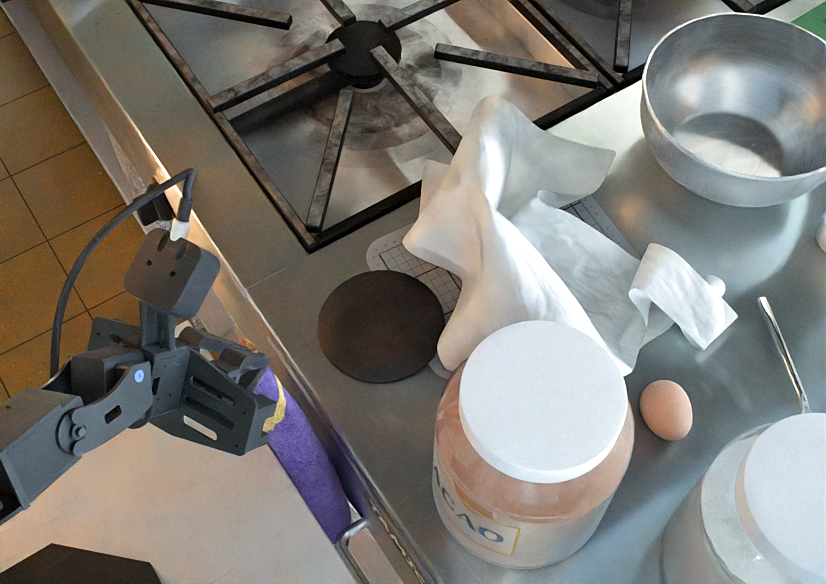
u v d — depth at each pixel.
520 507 0.712
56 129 2.225
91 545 0.838
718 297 0.919
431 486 0.870
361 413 0.905
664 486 0.872
